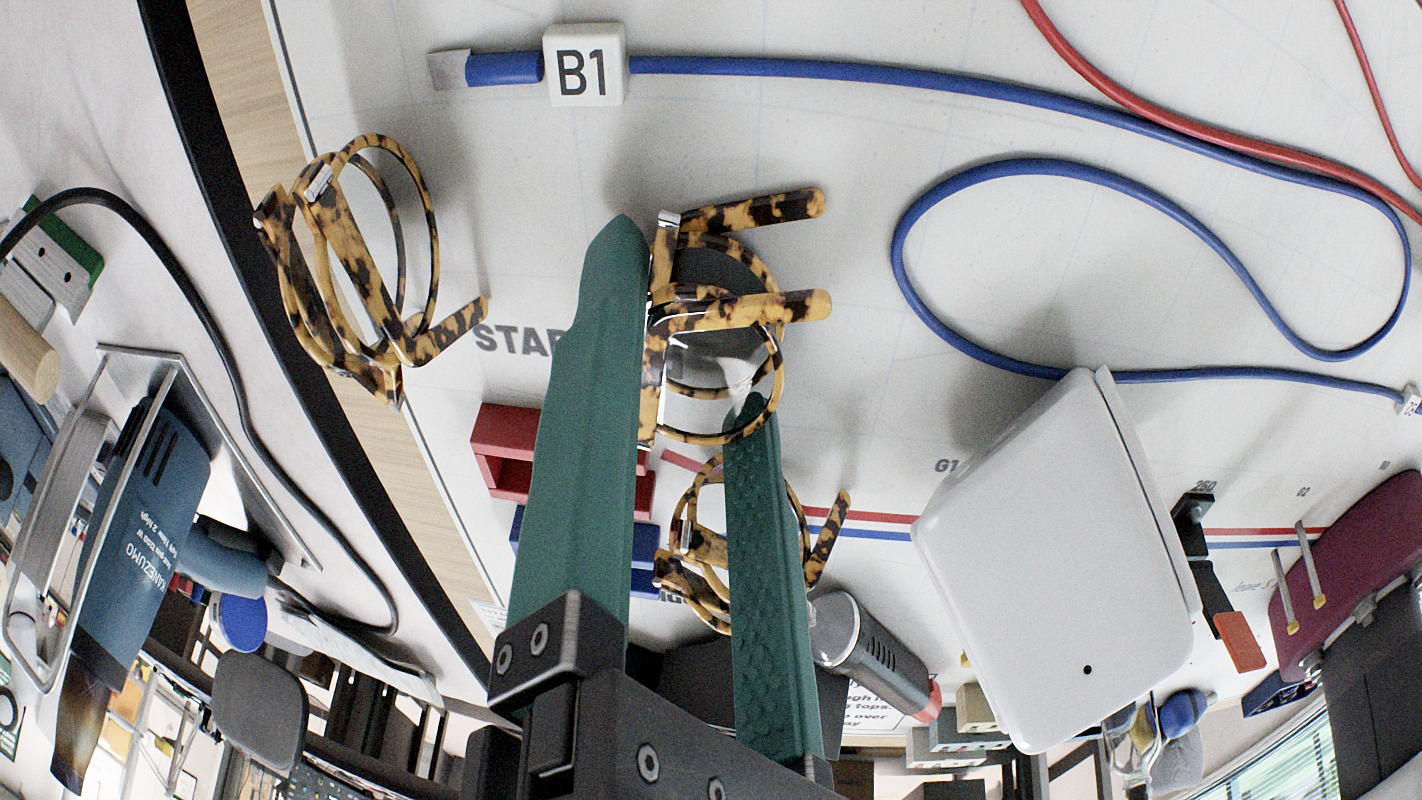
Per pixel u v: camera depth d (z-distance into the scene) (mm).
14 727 611
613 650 86
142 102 161
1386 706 167
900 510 246
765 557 159
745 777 88
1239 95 111
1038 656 171
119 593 238
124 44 141
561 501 100
